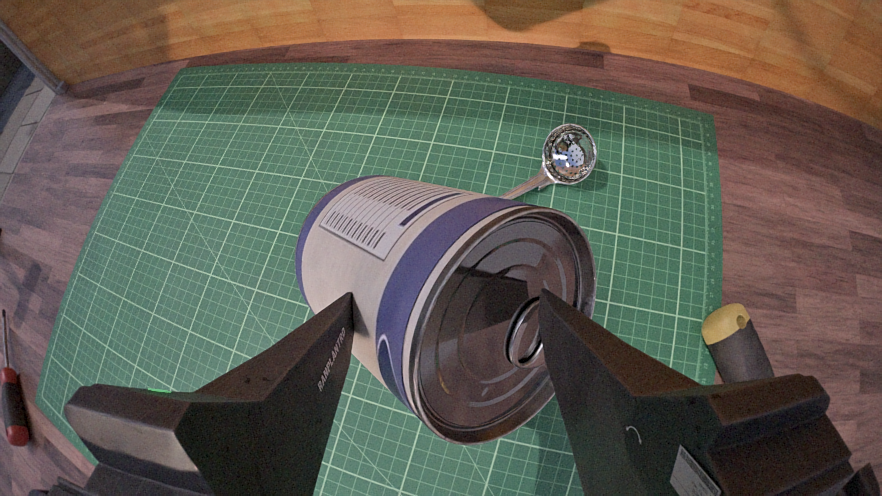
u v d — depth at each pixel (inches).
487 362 4.76
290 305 11.54
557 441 8.98
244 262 12.38
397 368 4.12
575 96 12.73
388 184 6.16
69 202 15.93
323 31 15.59
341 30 15.41
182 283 12.52
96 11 14.73
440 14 13.82
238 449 2.45
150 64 18.88
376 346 4.47
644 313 9.76
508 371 5.04
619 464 2.81
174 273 12.74
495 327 4.68
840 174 9.95
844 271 8.78
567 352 3.89
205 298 12.13
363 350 4.86
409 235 4.56
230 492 2.28
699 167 11.01
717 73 12.40
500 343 4.81
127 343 12.02
